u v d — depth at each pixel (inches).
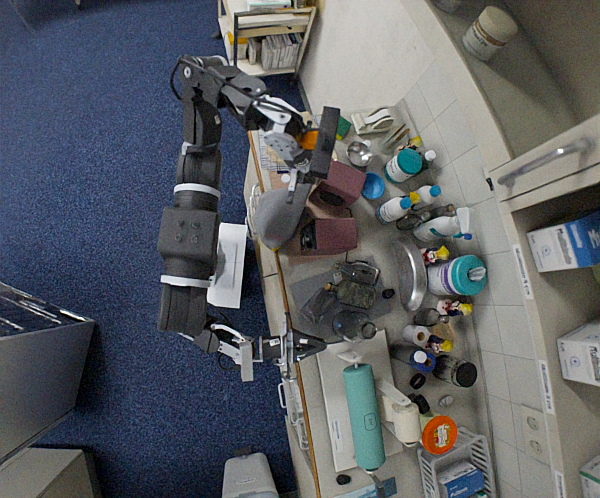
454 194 32.40
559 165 10.62
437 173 35.06
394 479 26.80
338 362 30.92
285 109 17.94
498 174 14.66
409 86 37.55
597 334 10.15
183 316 22.16
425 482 25.56
